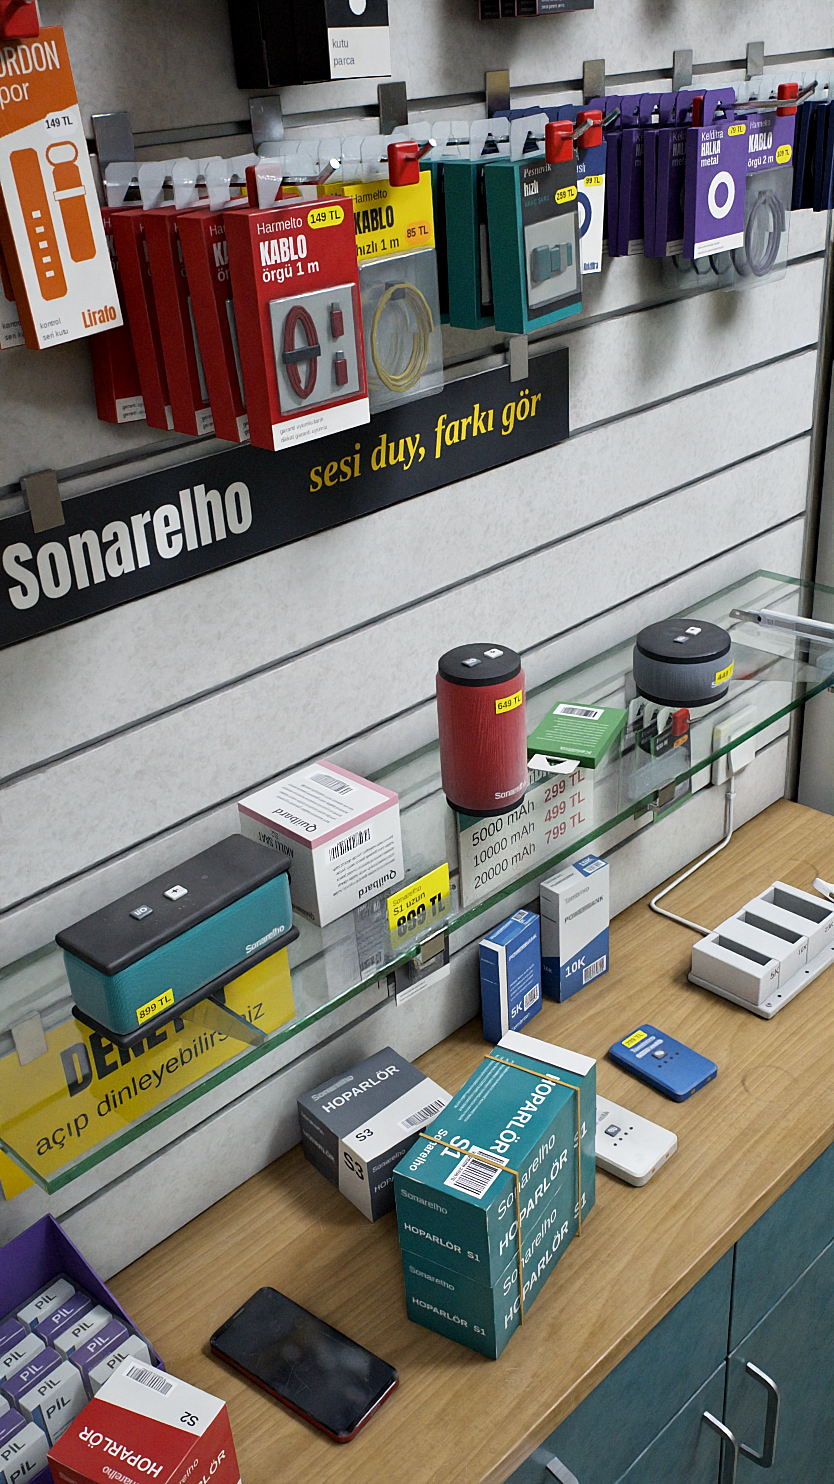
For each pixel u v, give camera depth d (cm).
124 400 91.5
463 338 116.5
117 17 86.4
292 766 118.6
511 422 123.2
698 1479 137.0
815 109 128.1
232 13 90.9
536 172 95.5
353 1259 121.1
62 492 93.7
